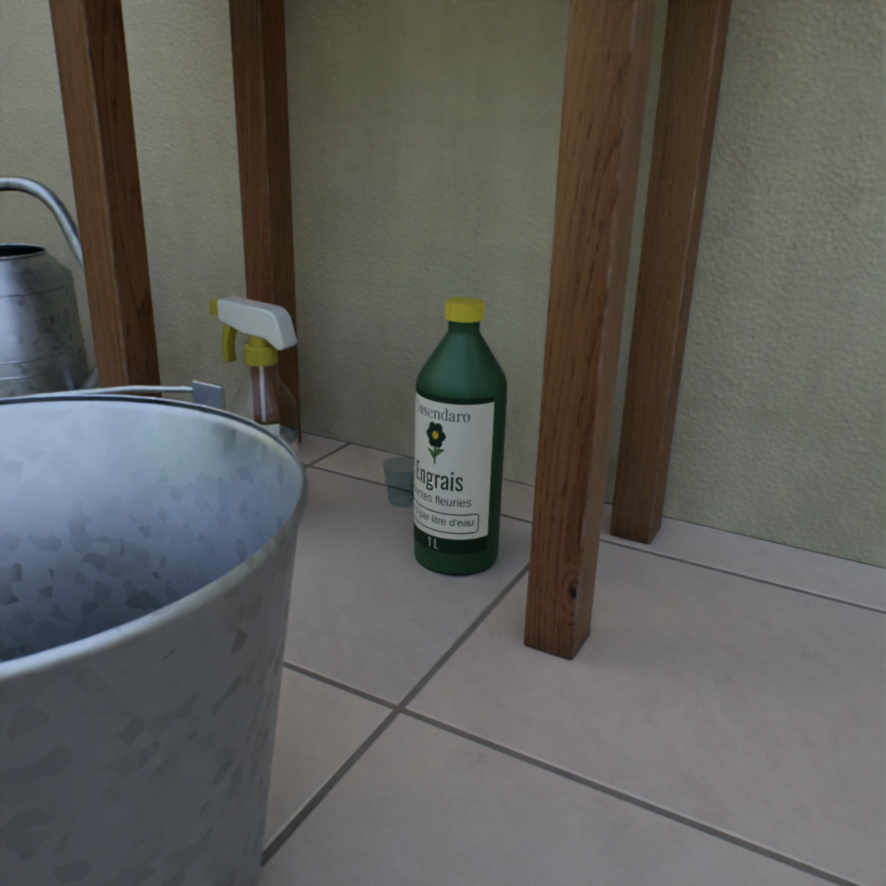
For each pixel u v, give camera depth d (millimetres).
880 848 505
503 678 650
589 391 591
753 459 857
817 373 801
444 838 504
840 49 712
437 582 782
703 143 719
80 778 286
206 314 1164
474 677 650
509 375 963
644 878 481
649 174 747
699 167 725
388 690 633
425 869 483
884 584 797
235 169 1062
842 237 755
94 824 299
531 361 944
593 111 530
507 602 752
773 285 796
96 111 736
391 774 552
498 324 950
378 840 502
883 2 688
